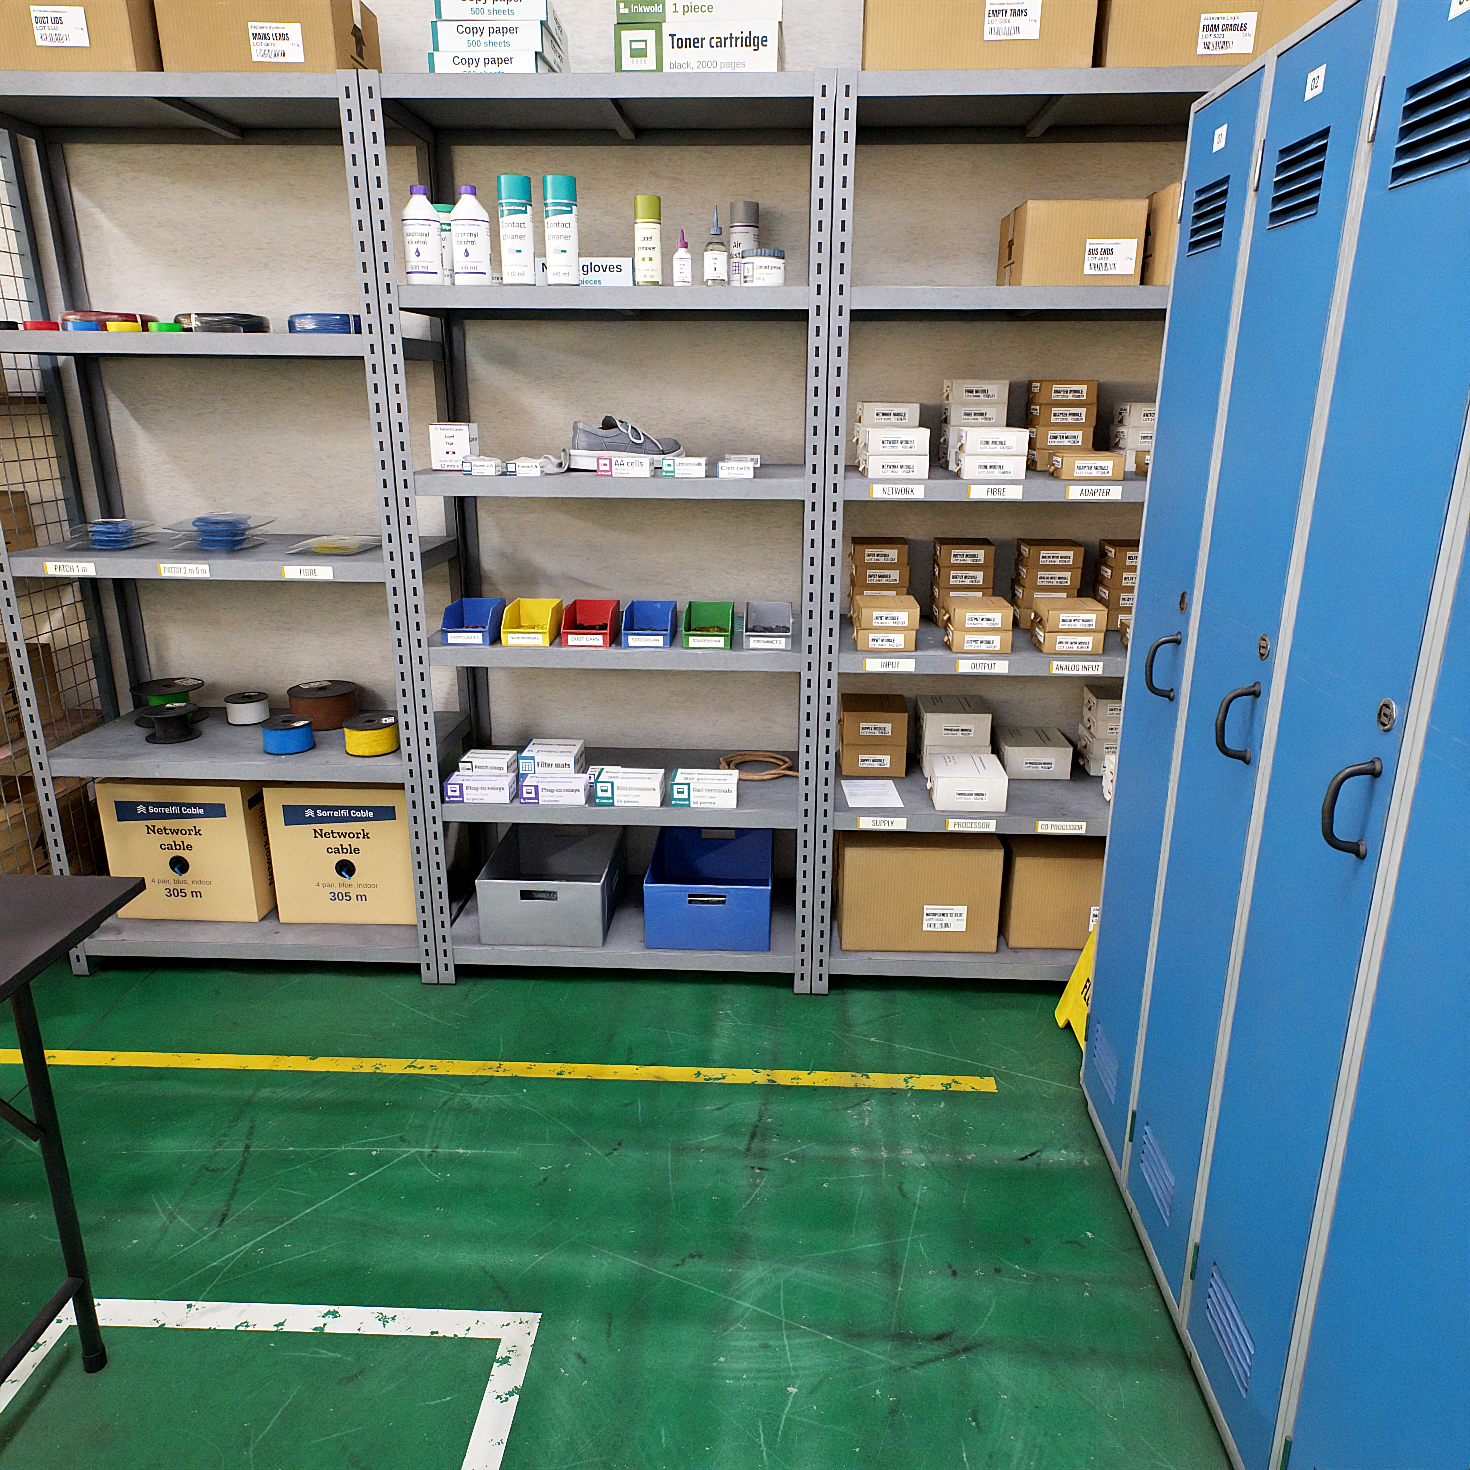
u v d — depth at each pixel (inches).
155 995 103.93
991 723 113.80
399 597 94.57
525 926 104.41
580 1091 89.96
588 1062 93.79
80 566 95.13
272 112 94.14
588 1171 80.89
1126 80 80.76
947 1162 82.02
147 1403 62.82
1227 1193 58.45
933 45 82.15
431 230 86.90
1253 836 55.86
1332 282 48.91
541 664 95.85
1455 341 39.79
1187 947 64.64
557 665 95.81
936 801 99.12
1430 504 41.05
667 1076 91.91
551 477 91.15
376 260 86.64
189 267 104.27
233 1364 65.22
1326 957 48.18
